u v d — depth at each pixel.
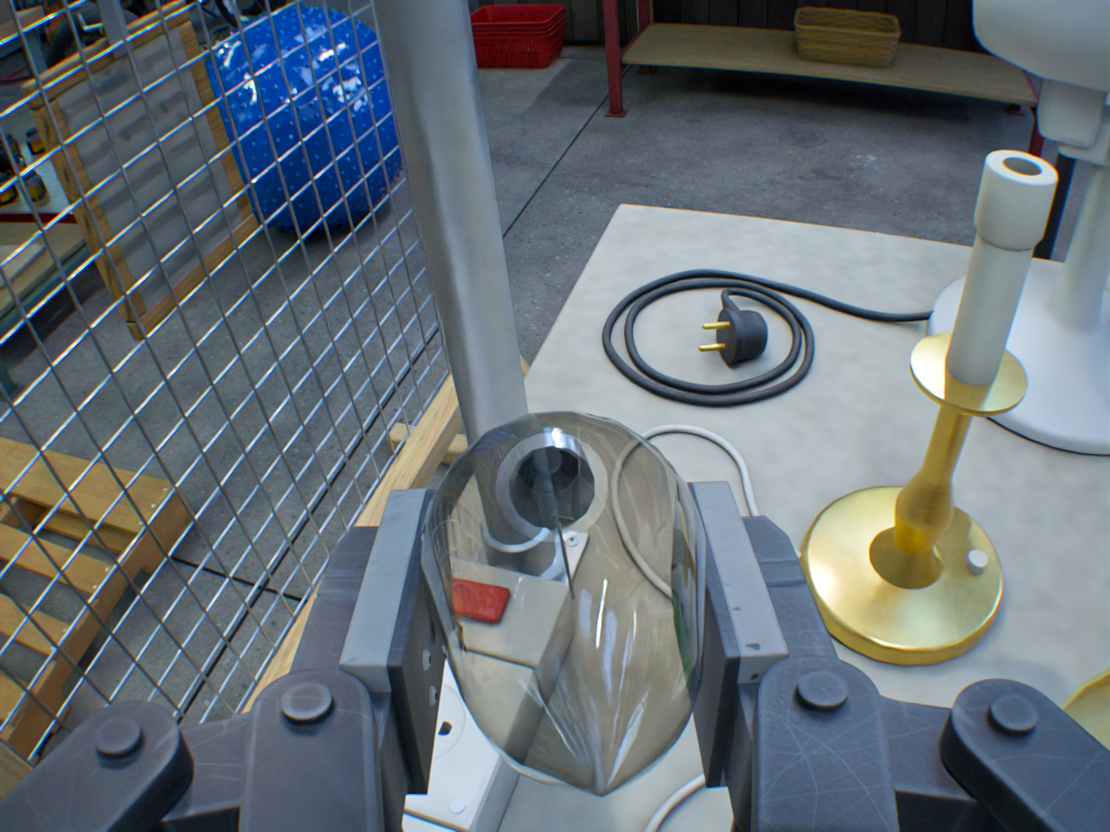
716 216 0.735
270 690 0.075
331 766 0.067
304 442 1.690
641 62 2.675
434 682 0.100
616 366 0.586
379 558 0.097
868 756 0.066
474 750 0.339
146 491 1.465
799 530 0.465
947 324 0.564
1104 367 0.495
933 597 0.401
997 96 2.309
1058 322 0.516
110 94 0.608
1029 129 2.560
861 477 0.490
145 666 1.301
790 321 0.602
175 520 1.485
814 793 0.063
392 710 0.082
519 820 0.356
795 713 0.071
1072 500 0.455
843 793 0.063
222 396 1.834
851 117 2.665
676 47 2.738
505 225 2.275
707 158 2.484
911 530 0.387
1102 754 0.062
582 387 0.576
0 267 0.526
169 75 0.655
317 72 1.909
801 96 2.827
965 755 0.066
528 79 3.156
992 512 0.457
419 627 0.092
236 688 1.262
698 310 0.630
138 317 0.690
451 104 0.268
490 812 0.335
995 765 0.063
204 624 1.363
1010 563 0.429
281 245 2.335
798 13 2.591
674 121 2.718
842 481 0.489
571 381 0.582
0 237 2.253
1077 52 0.375
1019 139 2.498
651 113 2.785
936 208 2.171
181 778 0.068
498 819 0.348
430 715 0.096
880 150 2.461
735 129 2.636
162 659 1.311
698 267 0.675
